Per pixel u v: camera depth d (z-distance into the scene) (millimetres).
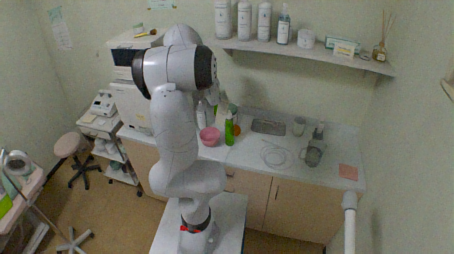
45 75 1847
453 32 376
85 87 1940
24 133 1673
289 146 1253
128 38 1065
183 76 467
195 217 712
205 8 1149
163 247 808
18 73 1498
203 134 1306
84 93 2006
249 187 1277
